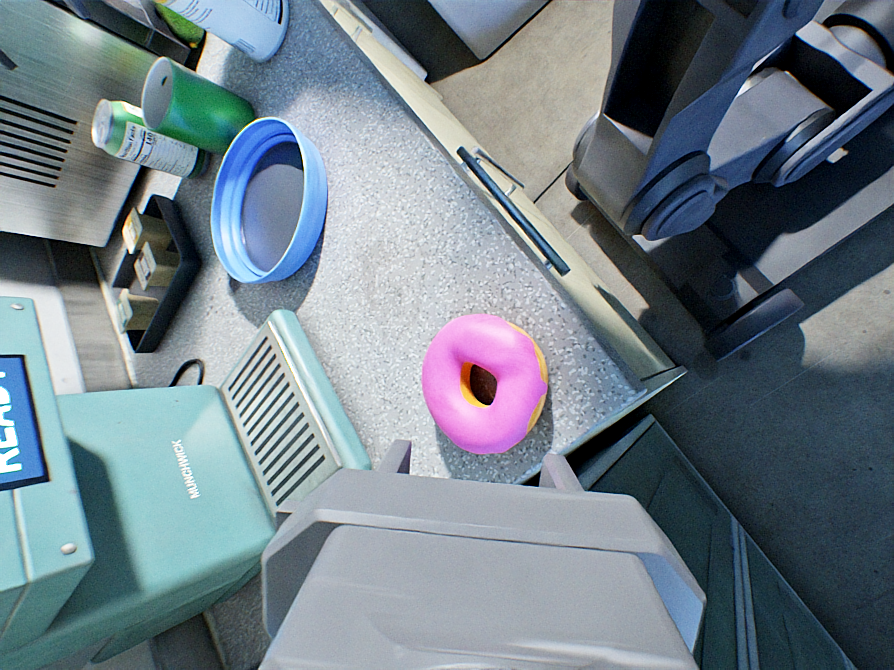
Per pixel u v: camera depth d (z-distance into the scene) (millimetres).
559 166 1256
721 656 487
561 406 309
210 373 569
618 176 568
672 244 917
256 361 444
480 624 82
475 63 1417
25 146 570
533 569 98
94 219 694
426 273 377
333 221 443
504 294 336
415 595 88
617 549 106
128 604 314
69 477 238
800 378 944
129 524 343
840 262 910
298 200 467
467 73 1434
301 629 78
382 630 78
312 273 459
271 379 430
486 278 344
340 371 433
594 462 608
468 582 93
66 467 241
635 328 872
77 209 668
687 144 517
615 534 109
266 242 498
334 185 443
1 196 599
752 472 989
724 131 667
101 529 329
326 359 445
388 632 78
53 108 555
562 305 310
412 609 84
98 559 316
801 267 822
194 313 595
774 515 965
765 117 683
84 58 533
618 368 290
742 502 999
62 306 707
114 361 701
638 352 682
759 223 851
